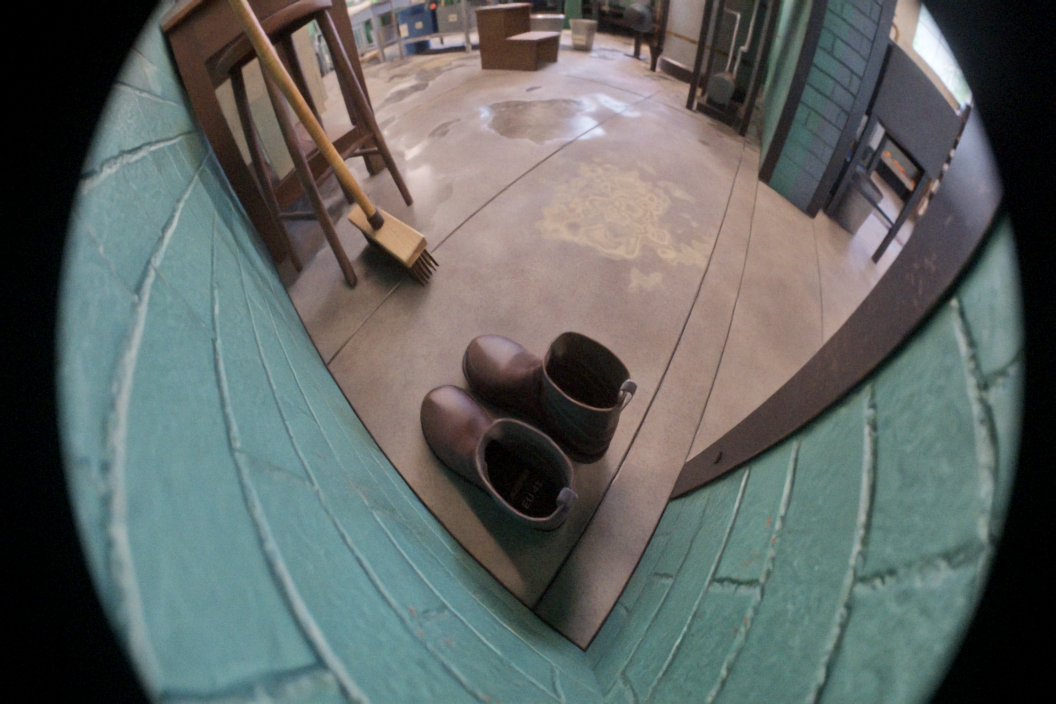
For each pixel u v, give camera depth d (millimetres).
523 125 1035
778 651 78
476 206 767
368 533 181
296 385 266
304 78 433
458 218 745
